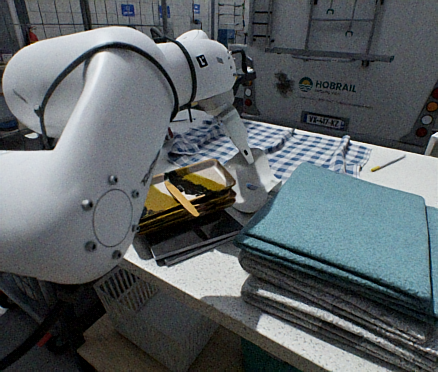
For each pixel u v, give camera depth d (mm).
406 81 3159
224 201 601
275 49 3219
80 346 1095
